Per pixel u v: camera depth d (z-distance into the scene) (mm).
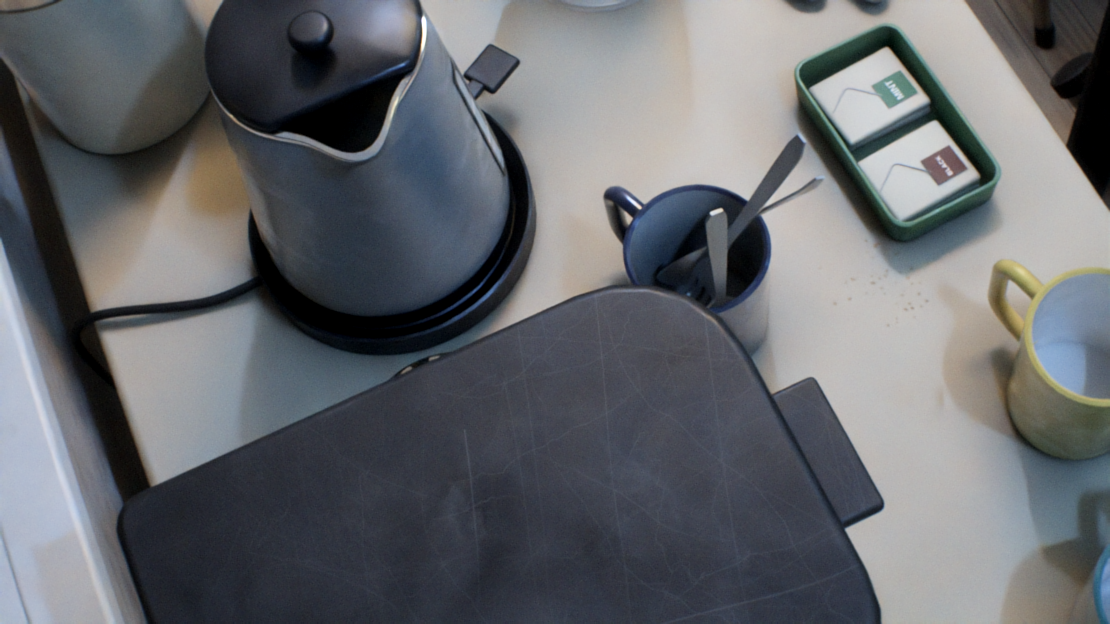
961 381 964
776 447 613
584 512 611
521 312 1017
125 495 1113
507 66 1045
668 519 606
